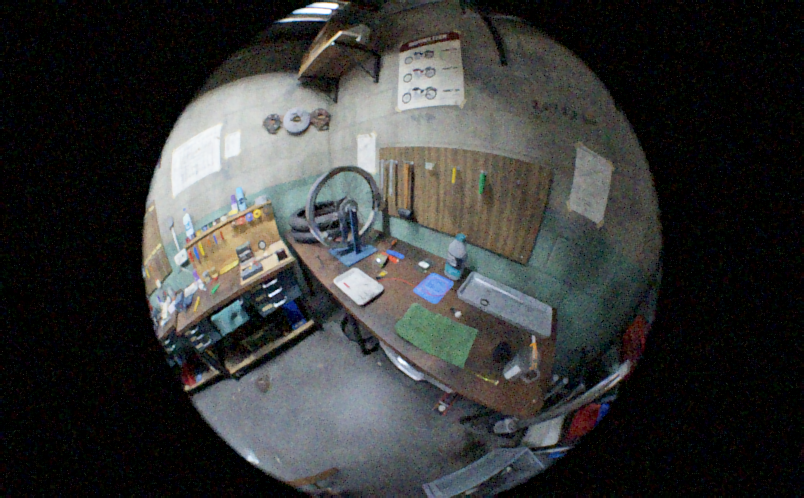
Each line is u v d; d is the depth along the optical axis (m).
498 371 0.413
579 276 0.474
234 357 0.718
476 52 0.312
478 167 0.655
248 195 0.937
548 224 0.541
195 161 0.332
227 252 0.799
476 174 0.676
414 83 0.616
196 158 0.329
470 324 0.607
